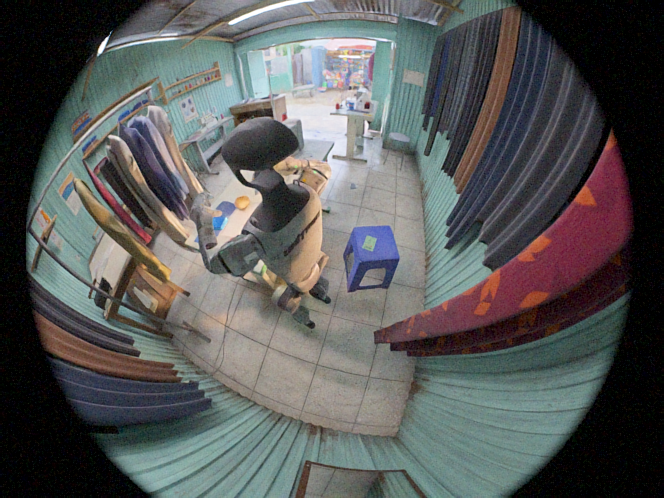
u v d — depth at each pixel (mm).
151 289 1137
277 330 1248
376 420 853
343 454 503
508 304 153
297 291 703
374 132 3149
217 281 1454
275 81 5684
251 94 2632
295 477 264
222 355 1100
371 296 1396
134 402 148
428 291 1327
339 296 1401
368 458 468
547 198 220
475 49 324
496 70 265
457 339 376
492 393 316
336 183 2154
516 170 371
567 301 80
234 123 2741
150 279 1192
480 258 730
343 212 1883
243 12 538
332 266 1546
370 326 1265
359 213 1876
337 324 1280
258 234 342
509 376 285
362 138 2942
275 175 342
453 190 1158
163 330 1028
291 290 693
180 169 704
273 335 1225
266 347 1171
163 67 735
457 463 188
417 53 1194
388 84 2055
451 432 370
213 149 2374
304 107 4438
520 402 165
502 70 235
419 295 1383
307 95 5783
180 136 1768
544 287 95
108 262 635
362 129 2799
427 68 1333
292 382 1034
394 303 1357
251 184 321
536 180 270
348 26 1234
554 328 124
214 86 1843
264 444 454
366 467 388
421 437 523
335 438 694
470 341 320
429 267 1434
